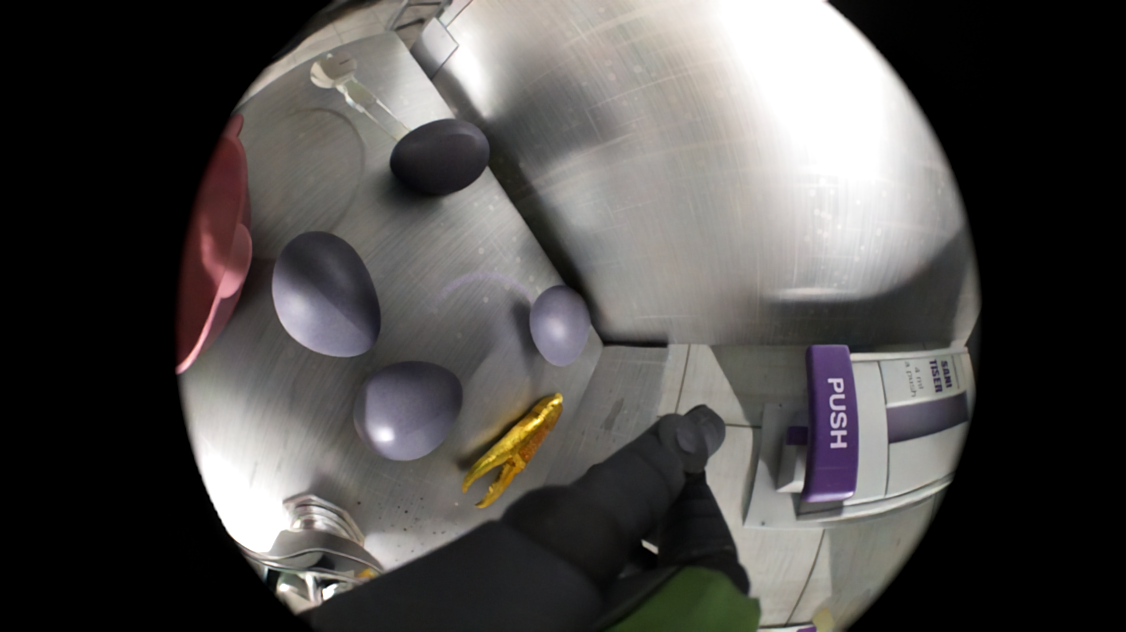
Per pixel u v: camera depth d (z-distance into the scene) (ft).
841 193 0.320
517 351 0.783
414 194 0.488
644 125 0.473
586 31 0.300
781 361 0.779
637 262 0.834
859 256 0.386
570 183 0.692
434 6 1.455
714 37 0.215
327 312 0.237
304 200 0.255
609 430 0.907
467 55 0.389
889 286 0.347
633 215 0.699
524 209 0.838
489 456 0.617
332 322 0.249
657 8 0.199
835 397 0.284
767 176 0.425
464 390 0.625
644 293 0.934
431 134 0.352
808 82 0.176
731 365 0.898
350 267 0.274
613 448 0.847
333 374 0.347
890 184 0.179
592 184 0.668
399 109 0.387
